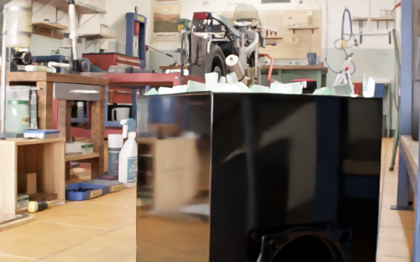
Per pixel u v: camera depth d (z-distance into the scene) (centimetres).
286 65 709.6
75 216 160.6
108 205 180.6
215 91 64.9
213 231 65.6
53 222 151.2
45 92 192.3
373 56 738.3
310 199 69.9
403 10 178.8
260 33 574.8
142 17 752.2
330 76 759.2
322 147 70.1
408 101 179.5
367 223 73.2
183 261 75.0
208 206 66.0
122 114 527.6
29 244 125.6
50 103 195.1
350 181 71.9
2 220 146.7
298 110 68.7
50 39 600.7
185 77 286.9
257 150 67.0
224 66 471.2
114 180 223.8
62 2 579.2
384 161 363.2
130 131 224.3
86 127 314.4
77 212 166.9
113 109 529.7
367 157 72.6
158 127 87.4
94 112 230.1
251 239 67.3
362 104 72.0
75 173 249.5
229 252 66.4
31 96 192.6
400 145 180.8
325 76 753.3
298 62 720.9
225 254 66.2
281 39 777.7
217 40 481.0
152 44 847.8
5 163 160.5
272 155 67.7
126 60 671.1
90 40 682.6
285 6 776.8
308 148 69.4
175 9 832.9
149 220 92.6
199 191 69.0
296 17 769.3
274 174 68.0
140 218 98.7
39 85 193.0
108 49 725.0
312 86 79.7
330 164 70.7
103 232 141.2
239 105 65.9
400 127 180.7
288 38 774.3
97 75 226.9
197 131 69.8
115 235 138.3
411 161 93.0
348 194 71.8
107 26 721.0
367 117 72.3
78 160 234.7
